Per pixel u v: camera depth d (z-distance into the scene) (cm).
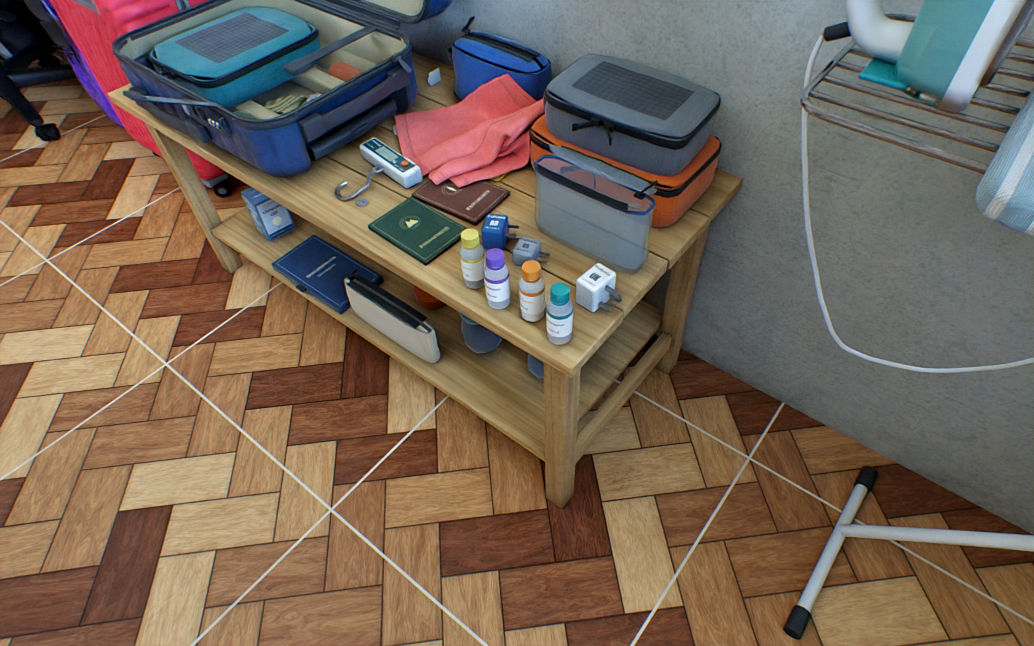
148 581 115.0
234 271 167.6
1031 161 47.7
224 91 114.5
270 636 108.2
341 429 134.8
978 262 91.9
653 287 139.5
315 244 148.8
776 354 128.4
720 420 133.4
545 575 113.5
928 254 95.8
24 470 130.7
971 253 91.8
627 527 118.9
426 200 103.3
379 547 117.8
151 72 110.9
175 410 139.2
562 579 113.0
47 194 192.2
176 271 168.3
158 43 125.0
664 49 102.5
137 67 112.8
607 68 98.7
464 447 131.1
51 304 161.7
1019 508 114.2
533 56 111.0
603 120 91.8
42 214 185.9
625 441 130.9
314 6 128.2
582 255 94.9
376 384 142.2
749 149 104.0
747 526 118.3
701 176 97.6
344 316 135.9
